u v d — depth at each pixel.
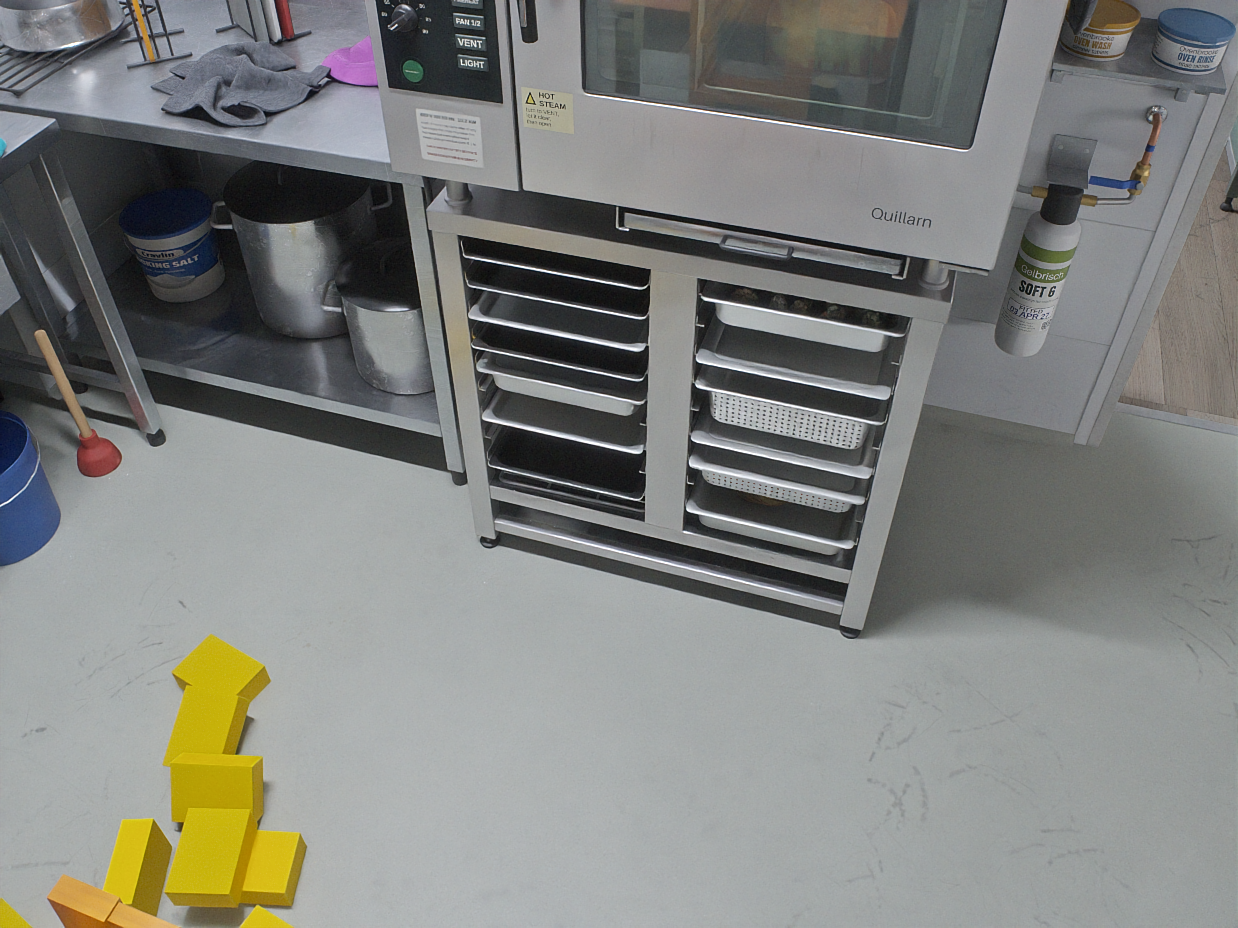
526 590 2.286
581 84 1.487
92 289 2.272
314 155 1.938
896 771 1.974
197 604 2.263
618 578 2.307
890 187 1.445
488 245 1.853
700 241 1.697
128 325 2.647
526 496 2.208
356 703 2.089
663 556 2.230
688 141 1.494
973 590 2.274
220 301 2.713
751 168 1.492
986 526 2.403
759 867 1.847
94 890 0.950
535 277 1.894
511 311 1.928
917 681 2.114
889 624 2.214
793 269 1.640
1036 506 2.445
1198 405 2.688
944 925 1.769
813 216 1.512
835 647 2.174
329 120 2.010
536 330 1.857
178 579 2.312
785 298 1.815
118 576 2.319
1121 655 2.151
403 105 1.601
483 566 2.333
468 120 1.583
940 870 1.838
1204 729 2.026
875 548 1.986
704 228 1.592
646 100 1.472
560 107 1.520
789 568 2.103
